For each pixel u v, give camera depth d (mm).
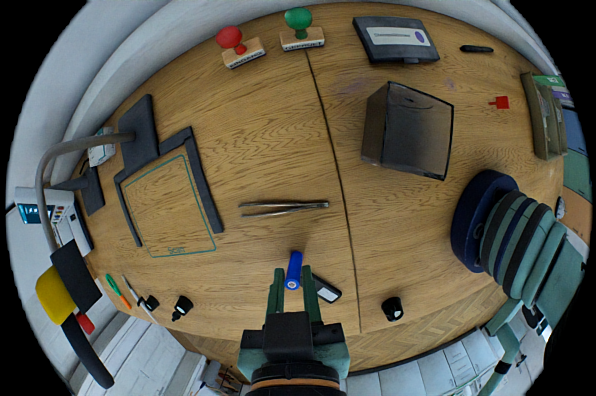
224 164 243
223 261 293
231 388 2024
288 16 118
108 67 118
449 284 276
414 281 277
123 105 218
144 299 344
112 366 647
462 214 211
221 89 210
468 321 1517
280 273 226
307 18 119
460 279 271
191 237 286
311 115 215
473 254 203
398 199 237
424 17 136
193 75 203
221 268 299
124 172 254
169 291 345
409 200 236
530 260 80
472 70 153
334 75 195
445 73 169
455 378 1006
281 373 84
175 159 246
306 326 111
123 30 89
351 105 206
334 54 185
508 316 101
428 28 144
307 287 195
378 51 164
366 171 230
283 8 158
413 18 142
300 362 94
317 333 125
